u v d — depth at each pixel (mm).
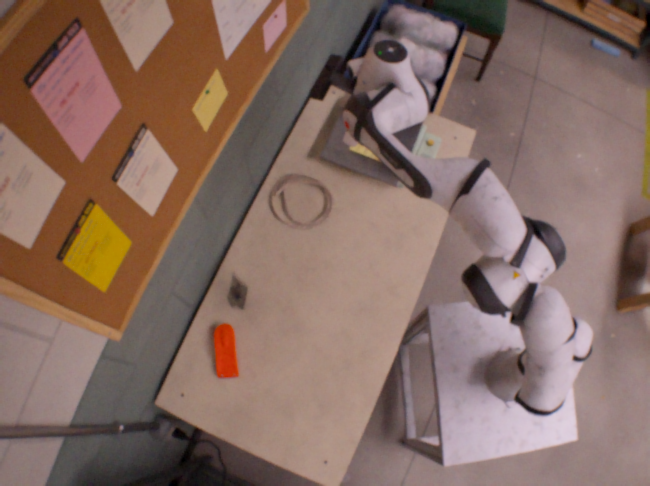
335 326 1344
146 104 722
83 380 864
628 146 2476
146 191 832
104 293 819
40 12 424
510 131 2485
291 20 1147
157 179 854
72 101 548
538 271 825
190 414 1260
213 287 1381
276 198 1473
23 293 580
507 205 792
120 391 1057
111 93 621
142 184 809
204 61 839
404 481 1912
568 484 1876
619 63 2701
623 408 1985
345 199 1472
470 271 868
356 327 1343
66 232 647
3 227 507
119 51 596
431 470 1926
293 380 1294
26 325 634
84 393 883
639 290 2184
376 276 1392
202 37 792
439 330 1376
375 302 1367
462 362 1344
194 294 1325
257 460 1944
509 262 832
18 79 440
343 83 1067
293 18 1153
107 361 944
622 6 2614
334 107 1583
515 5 2836
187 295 1275
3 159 467
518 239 790
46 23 441
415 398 2034
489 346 1358
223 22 835
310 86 1600
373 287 1381
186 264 1188
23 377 658
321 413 1265
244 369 1304
